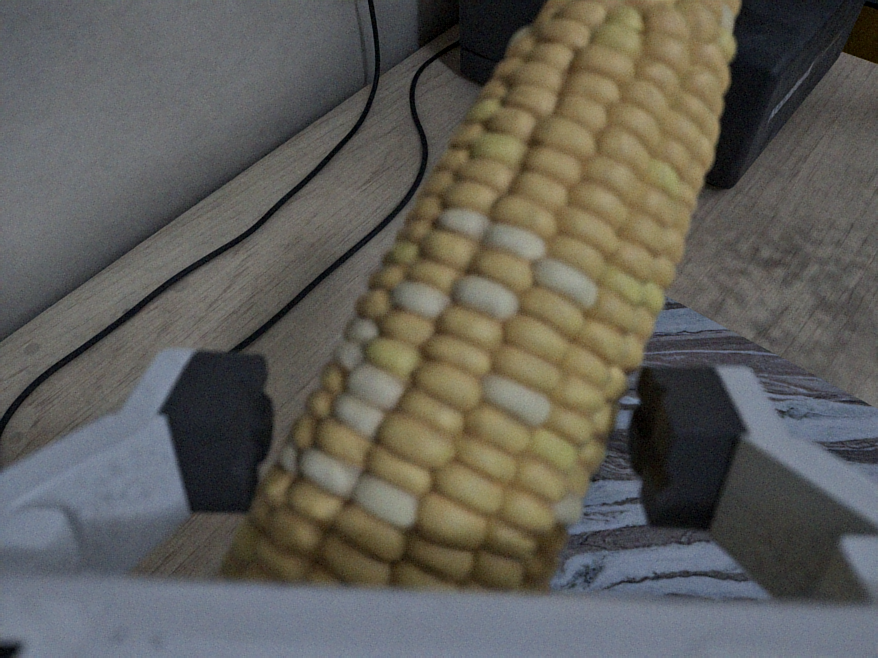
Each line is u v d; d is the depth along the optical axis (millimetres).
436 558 86
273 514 93
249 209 427
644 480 98
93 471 79
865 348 352
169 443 89
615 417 100
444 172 103
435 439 87
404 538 88
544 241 94
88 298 388
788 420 328
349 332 101
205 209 428
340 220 419
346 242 408
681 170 100
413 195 430
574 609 54
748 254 393
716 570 287
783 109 413
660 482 92
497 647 51
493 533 89
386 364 92
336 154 456
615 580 286
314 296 384
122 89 365
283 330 370
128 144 385
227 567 97
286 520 91
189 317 377
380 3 485
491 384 89
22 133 335
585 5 102
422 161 444
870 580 65
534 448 91
